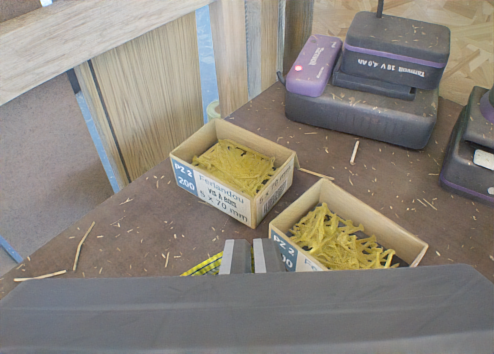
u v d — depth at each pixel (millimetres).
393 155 456
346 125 469
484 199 389
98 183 553
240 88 617
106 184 567
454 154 383
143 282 68
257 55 619
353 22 429
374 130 457
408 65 404
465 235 372
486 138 366
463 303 57
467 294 59
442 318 53
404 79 419
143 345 50
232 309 59
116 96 489
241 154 437
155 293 64
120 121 519
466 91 515
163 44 502
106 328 54
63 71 372
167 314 58
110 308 60
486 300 57
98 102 472
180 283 68
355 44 412
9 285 350
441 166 441
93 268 362
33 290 66
